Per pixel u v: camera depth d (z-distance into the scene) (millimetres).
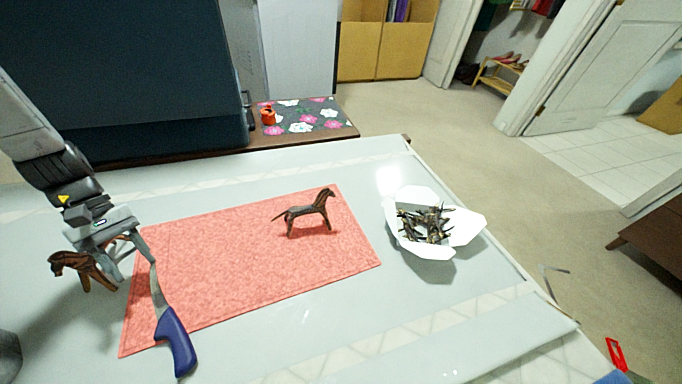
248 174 830
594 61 1769
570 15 1643
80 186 413
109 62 625
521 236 1385
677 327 1078
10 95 323
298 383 441
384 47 2647
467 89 2938
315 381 445
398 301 558
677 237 1086
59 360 442
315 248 635
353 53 2584
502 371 475
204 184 782
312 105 1349
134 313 499
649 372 948
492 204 1555
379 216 735
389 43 2636
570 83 1859
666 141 2323
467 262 642
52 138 374
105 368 438
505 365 482
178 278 556
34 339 462
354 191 805
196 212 701
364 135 2043
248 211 708
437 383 455
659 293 1190
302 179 830
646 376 937
